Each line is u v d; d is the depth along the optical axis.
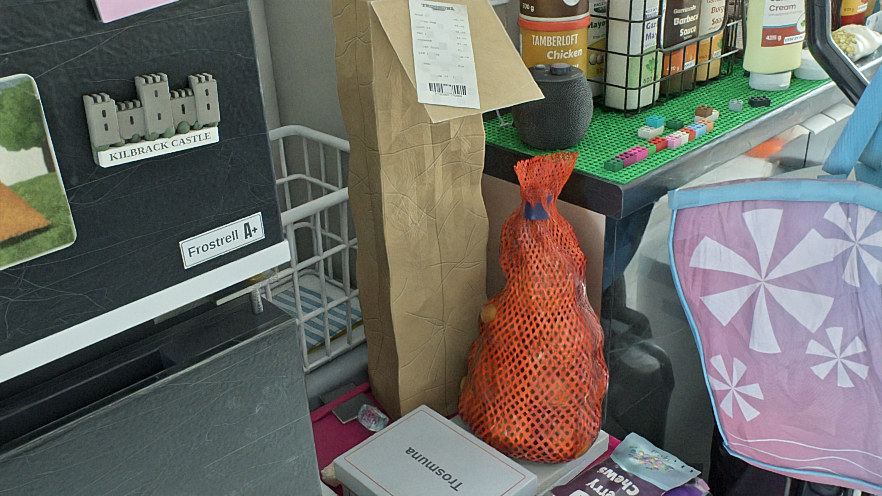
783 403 0.842
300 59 1.238
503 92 0.773
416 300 0.948
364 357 1.146
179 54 0.456
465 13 0.809
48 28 0.406
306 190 1.359
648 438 1.186
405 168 0.879
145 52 0.443
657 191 0.949
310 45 1.206
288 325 0.571
